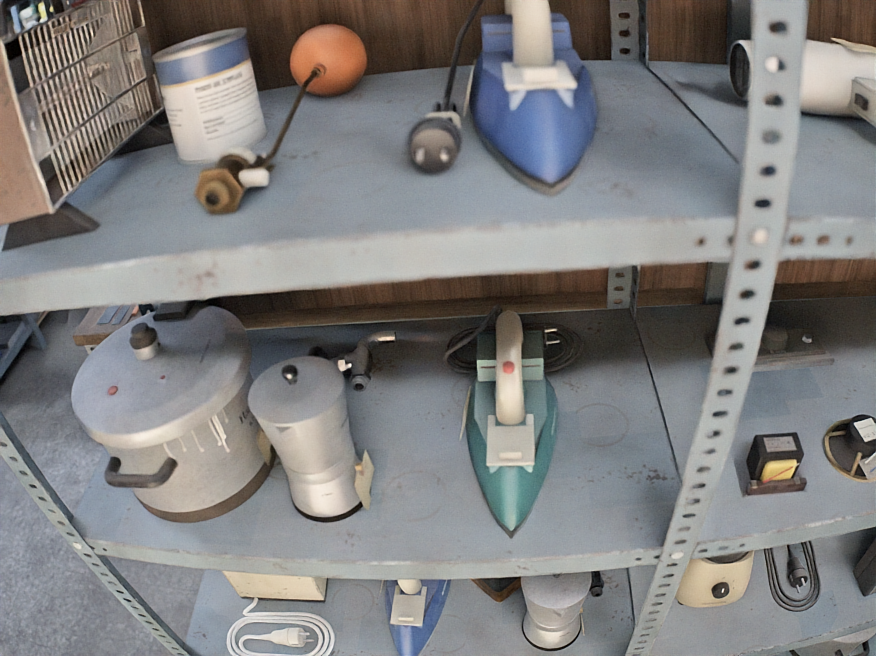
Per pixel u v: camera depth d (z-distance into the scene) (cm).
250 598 105.2
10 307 47.0
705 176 44.9
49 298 46.2
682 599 95.2
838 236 39.6
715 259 41.7
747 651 86.6
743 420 76.9
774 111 34.3
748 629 89.9
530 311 106.6
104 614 154.4
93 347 120.4
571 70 47.5
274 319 109.9
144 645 146.7
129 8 56.0
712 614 93.8
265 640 99.4
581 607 94.4
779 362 82.5
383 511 72.8
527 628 94.7
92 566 75.2
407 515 72.0
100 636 148.1
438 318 109.8
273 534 71.1
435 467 77.5
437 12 75.6
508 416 70.9
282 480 77.8
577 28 75.8
